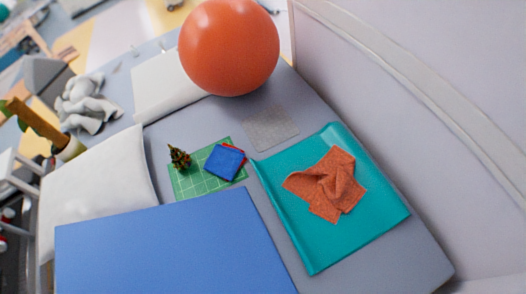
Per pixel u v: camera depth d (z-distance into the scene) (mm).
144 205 838
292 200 824
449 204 590
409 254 641
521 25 247
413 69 525
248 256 705
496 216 430
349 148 846
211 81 916
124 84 1441
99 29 3562
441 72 458
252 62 864
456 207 564
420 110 579
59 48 3538
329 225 751
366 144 943
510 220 391
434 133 560
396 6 487
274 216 812
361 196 772
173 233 703
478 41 337
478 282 517
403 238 671
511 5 248
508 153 351
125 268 598
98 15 4075
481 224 484
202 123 1106
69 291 512
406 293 583
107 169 912
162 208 751
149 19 3194
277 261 711
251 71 890
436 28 415
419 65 500
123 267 598
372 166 788
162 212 741
